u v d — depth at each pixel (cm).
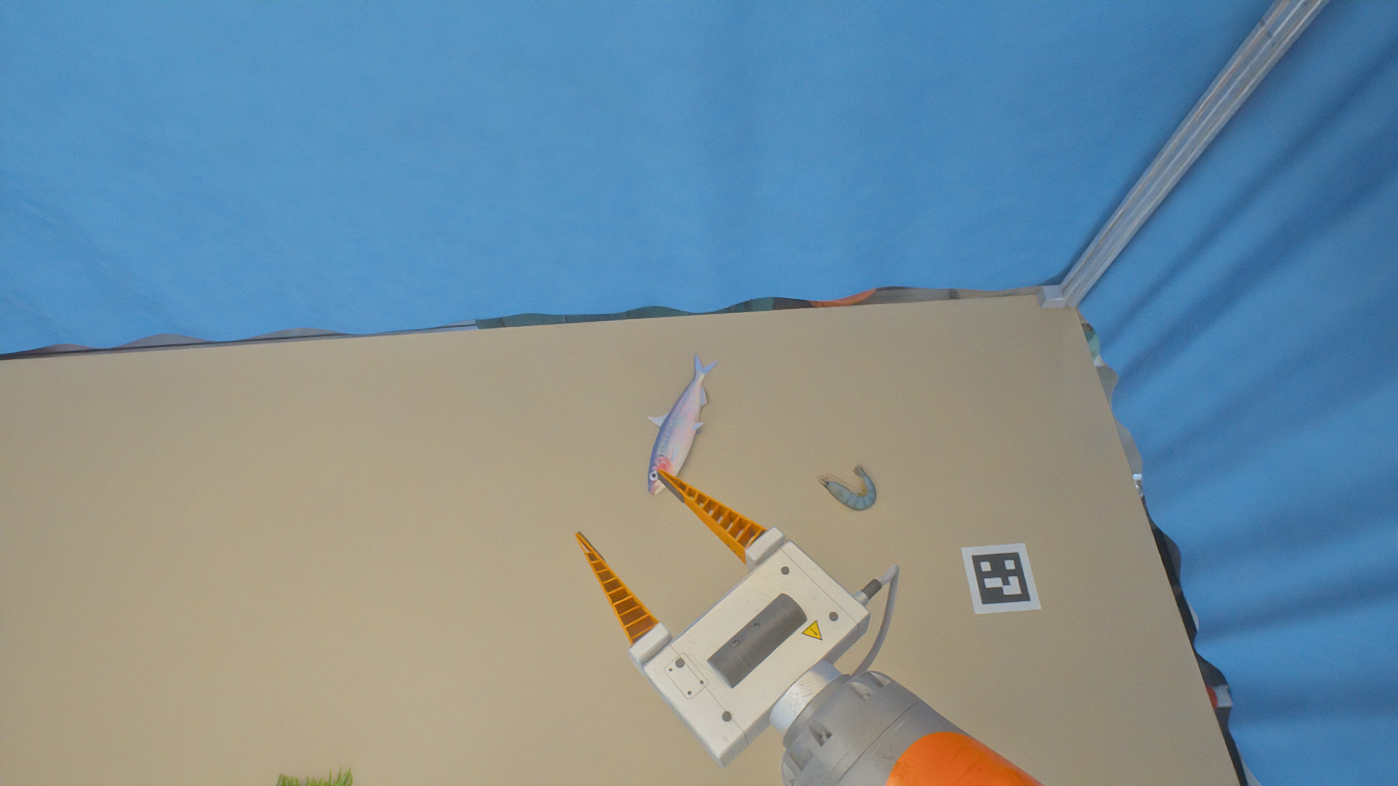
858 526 108.9
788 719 48.5
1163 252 104.9
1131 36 82.8
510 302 120.5
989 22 81.3
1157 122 95.5
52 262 104.1
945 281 124.5
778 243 112.7
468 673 100.0
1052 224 111.8
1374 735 77.8
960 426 115.7
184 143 85.4
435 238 104.9
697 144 91.0
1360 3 73.6
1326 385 80.2
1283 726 89.0
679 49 79.1
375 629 102.3
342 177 92.4
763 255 115.2
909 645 101.9
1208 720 98.0
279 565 105.9
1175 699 99.1
